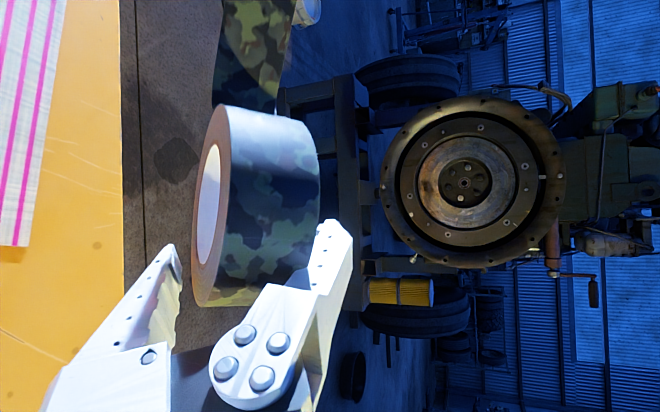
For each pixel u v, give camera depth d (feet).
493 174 4.007
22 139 0.723
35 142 0.744
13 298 0.702
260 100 0.588
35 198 0.740
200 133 4.841
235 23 0.537
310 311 0.327
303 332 0.311
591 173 3.925
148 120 4.065
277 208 0.391
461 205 4.202
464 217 4.134
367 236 5.785
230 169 0.372
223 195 0.390
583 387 24.970
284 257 0.407
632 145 4.831
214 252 0.405
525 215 3.772
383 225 14.400
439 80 9.287
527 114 3.765
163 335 0.405
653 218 3.664
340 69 10.302
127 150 3.800
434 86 9.231
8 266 0.697
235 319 5.373
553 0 25.366
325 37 9.304
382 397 13.141
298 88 5.766
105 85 0.899
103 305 0.871
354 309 5.435
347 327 9.947
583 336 24.908
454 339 25.537
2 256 0.689
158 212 4.141
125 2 3.852
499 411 21.860
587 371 24.834
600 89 3.892
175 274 0.476
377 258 5.359
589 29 24.313
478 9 26.917
